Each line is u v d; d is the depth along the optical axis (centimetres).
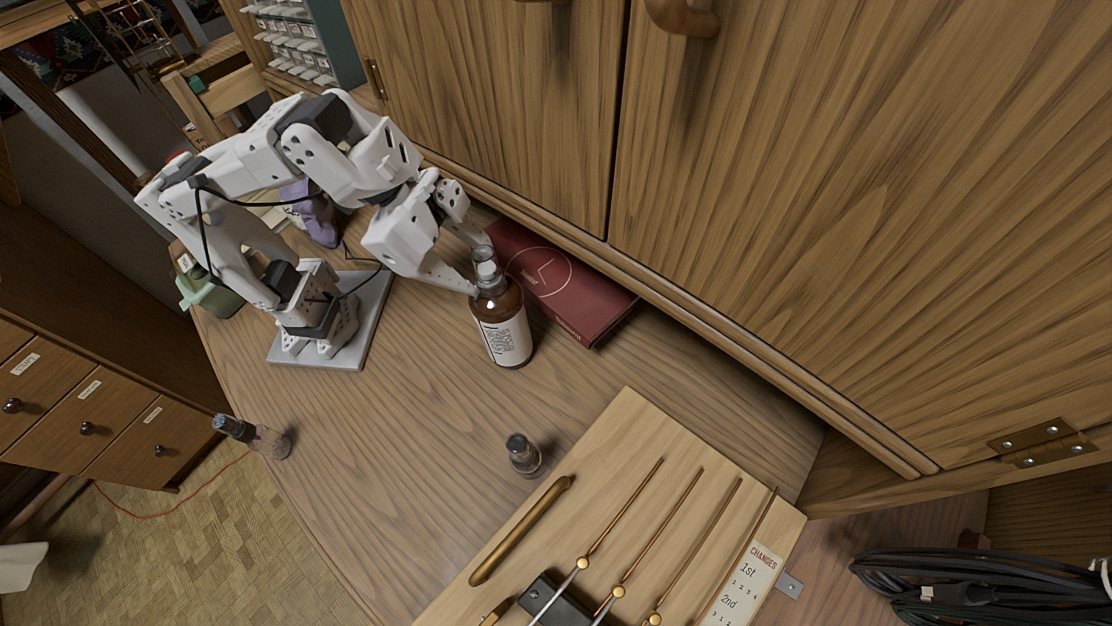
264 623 70.6
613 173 19.2
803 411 37.4
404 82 23.8
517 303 30.8
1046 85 5.5
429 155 29.6
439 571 28.7
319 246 48.3
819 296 15.3
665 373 39.5
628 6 11.7
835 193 11.8
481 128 22.5
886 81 8.1
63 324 48.4
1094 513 20.7
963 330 11.1
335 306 35.2
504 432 35.7
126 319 71.8
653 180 17.2
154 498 82.8
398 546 29.5
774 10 8.7
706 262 18.8
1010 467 12.5
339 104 16.7
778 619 28.4
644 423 34.6
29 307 42.0
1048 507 25.4
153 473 73.9
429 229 21.9
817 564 30.8
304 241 48.9
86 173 64.0
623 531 29.5
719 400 38.0
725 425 36.6
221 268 22.5
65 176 60.1
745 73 10.9
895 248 11.4
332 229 46.8
